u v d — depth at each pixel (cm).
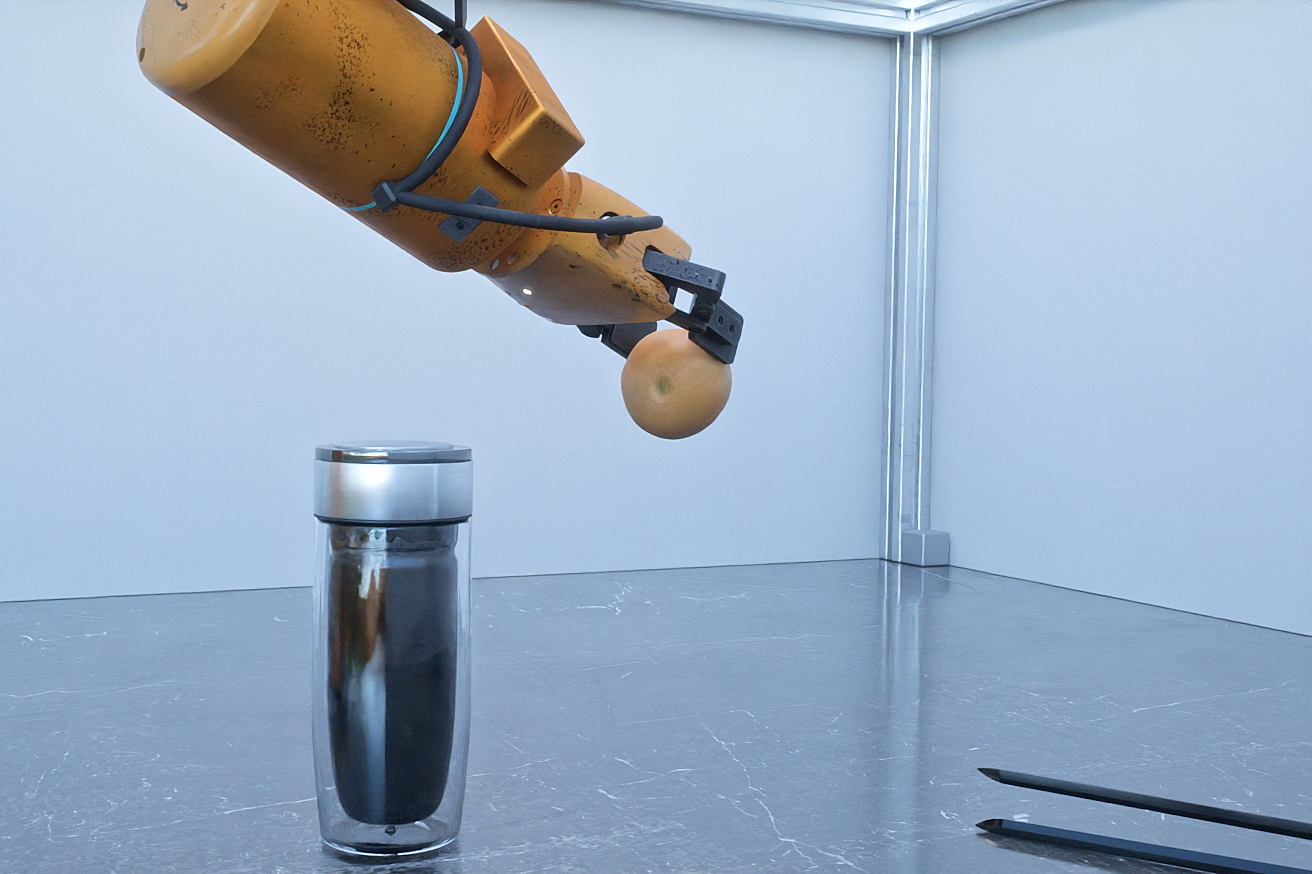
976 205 168.9
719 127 166.7
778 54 169.4
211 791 78.9
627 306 88.7
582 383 161.0
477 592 147.5
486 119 77.8
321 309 148.6
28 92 136.2
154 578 143.0
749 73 168.0
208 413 144.4
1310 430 130.5
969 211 169.9
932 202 174.5
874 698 103.5
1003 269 165.0
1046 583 159.4
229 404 145.2
